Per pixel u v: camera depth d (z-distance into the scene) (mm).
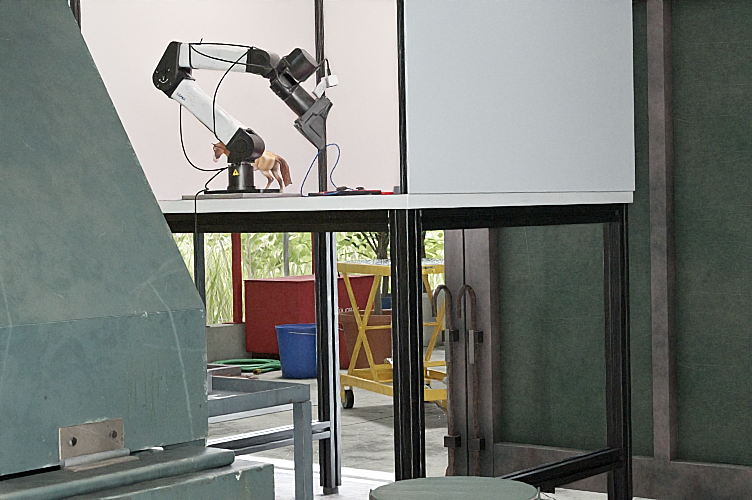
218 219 3623
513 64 3564
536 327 4485
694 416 4170
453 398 4607
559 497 4518
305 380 7681
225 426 6130
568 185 3757
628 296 4026
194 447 1561
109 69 4016
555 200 3722
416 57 3270
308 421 2731
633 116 4011
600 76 3877
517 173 3579
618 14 3947
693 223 4149
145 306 1535
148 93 4125
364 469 5067
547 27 3679
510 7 3553
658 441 4187
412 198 3270
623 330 4006
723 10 4069
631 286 4278
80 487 1386
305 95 3659
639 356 4271
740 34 4041
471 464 4592
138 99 4097
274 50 4519
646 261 4245
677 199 4177
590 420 4380
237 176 3685
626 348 4022
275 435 4439
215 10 4325
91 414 1476
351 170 4619
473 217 3486
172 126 4195
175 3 4202
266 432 4425
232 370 7935
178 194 4214
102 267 1523
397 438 3312
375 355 7540
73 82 1647
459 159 3395
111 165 1615
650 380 4252
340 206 3374
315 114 3662
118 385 1502
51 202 1525
